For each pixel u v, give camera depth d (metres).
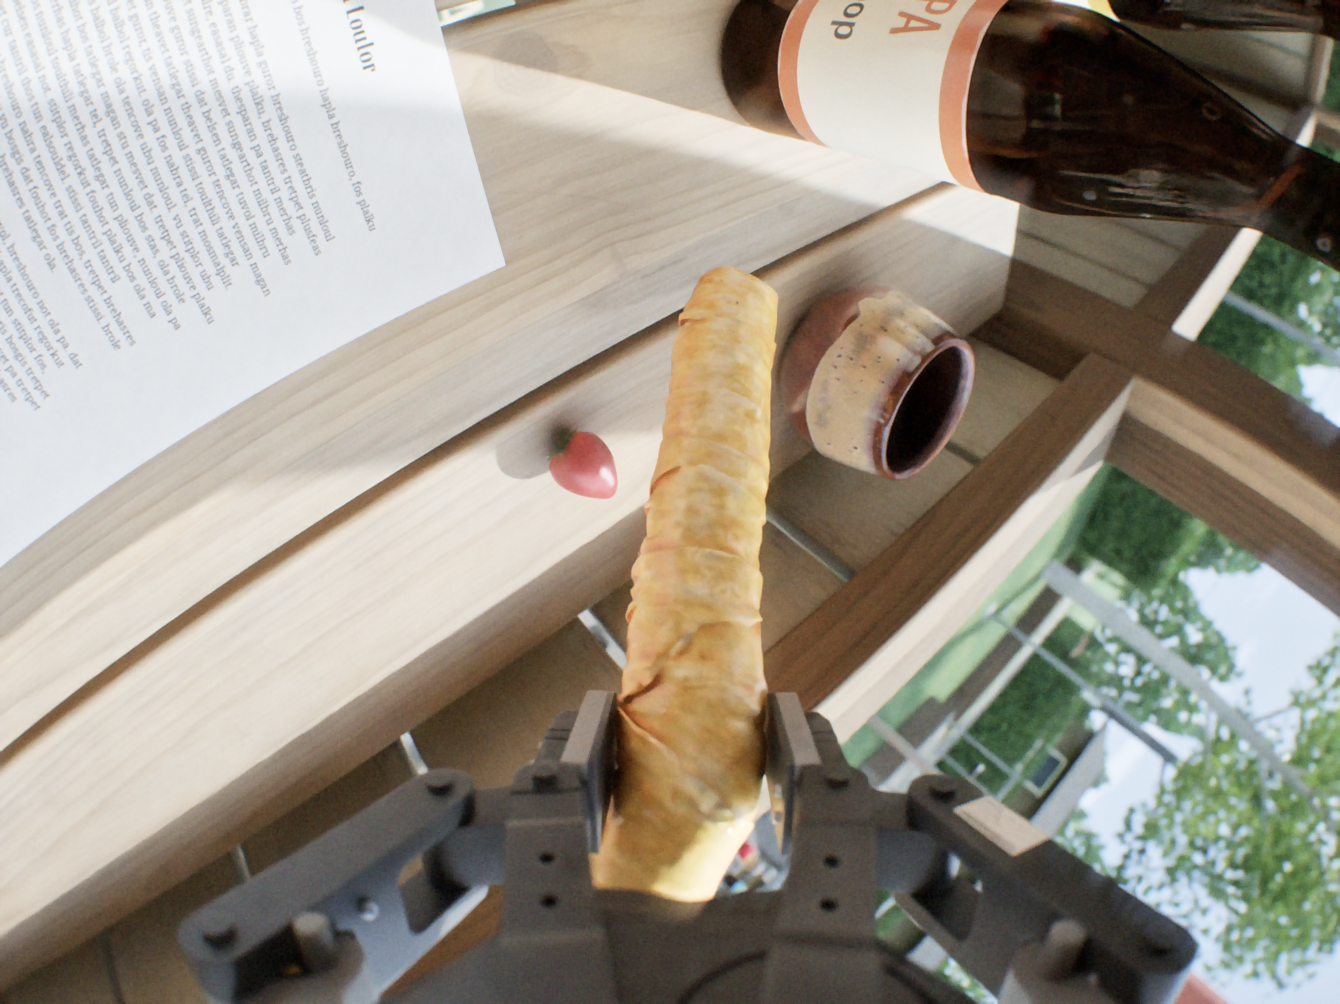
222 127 0.121
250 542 0.184
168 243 0.127
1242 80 1.115
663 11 0.176
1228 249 0.494
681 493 0.163
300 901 0.068
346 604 0.222
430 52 0.144
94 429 0.134
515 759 0.310
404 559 0.230
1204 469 0.372
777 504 0.403
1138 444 0.414
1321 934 3.727
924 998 0.057
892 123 0.159
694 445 0.169
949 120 0.144
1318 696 4.412
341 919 0.072
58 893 0.178
